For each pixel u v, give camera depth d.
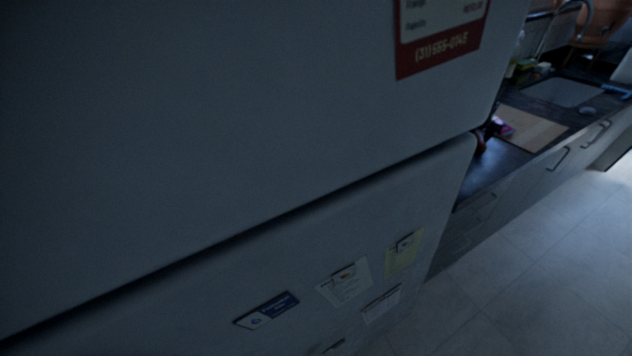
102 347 0.175
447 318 1.248
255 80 0.115
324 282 0.323
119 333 0.175
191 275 0.182
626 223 1.637
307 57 0.121
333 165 0.184
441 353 1.138
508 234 1.611
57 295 0.130
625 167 2.059
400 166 0.261
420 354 1.138
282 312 0.305
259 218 0.178
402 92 0.174
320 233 0.238
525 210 1.607
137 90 0.094
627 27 1.181
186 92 0.103
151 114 0.101
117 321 0.167
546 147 0.779
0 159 0.085
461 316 1.252
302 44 0.116
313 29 0.115
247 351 0.335
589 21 0.930
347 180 0.206
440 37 0.159
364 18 0.124
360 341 0.866
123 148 0.104
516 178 0.864
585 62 1.364
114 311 0.164
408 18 0.137
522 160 0.735
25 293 0.120
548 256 1.482
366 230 0.291
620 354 1.106
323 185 0.193
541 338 1.166
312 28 0.114
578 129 0.851
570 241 1.552
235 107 0.118
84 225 0.115
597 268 1.413
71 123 0.090
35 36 0.073
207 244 0.167
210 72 0.103
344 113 0.157
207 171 0.132
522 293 1.325
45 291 0.125
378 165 0.216
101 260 0.131
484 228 1.182
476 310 1.271
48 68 0.078
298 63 0.121
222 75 0.106
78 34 0.077
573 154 1.202
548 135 0.822
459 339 1.177
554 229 1.625
